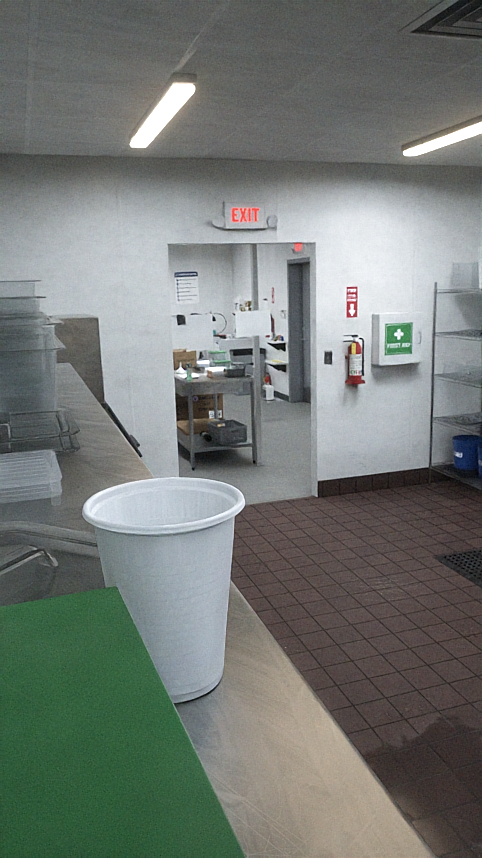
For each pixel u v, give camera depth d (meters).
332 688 3.028
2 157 4.505
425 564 4.320
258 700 0.288
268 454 7.260
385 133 4.259
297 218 5.216
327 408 5.606
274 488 6.038
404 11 2.343
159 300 5.008
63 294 4.790
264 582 4.132
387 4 2.279
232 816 0.225
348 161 5.199
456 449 5.738
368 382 5.679
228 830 0.125
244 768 0.247
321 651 3.336
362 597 3.894
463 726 2.743
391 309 5.615
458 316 5.828
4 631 0.202
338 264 5.393
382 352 5.512
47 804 0.133
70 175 4.656
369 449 5.806
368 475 5.847
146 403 5.125
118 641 0.194
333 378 5.571
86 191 4.707
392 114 3.781
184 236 4.975
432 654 3.278
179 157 4.830
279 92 3.280
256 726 0.271
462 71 3.039
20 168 4.551
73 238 4.740
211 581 0.278
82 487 0.608
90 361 4.142
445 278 5.718
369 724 2.774
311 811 0.226
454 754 2.583
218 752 0.256
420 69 2.991
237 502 0.284
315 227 5.275
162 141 4.288
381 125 4.038
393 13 2.357
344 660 3.250
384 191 5.396
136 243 4.879
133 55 2.698
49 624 0.205
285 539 4.819
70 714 0.161
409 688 3.010
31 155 4.557
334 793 0.234
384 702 2.916
